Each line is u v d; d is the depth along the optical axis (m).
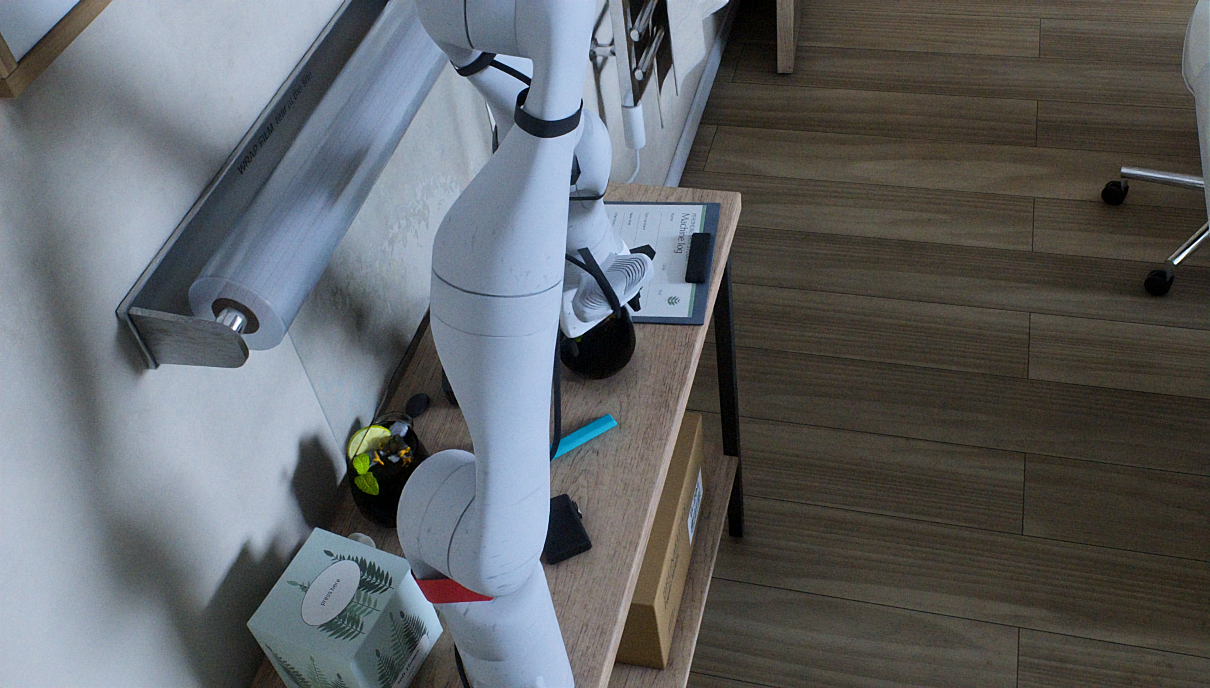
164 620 1.053
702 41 2.339
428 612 1.160
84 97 0.883
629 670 1.733
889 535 2.121
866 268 2.590
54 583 0.910
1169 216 2.601
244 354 0.949
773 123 2.979
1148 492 2.125
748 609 2.049
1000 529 2.105
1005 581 2.034
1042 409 2.277
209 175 1.044
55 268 0.873
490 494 0.859
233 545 1.148
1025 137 2.837
